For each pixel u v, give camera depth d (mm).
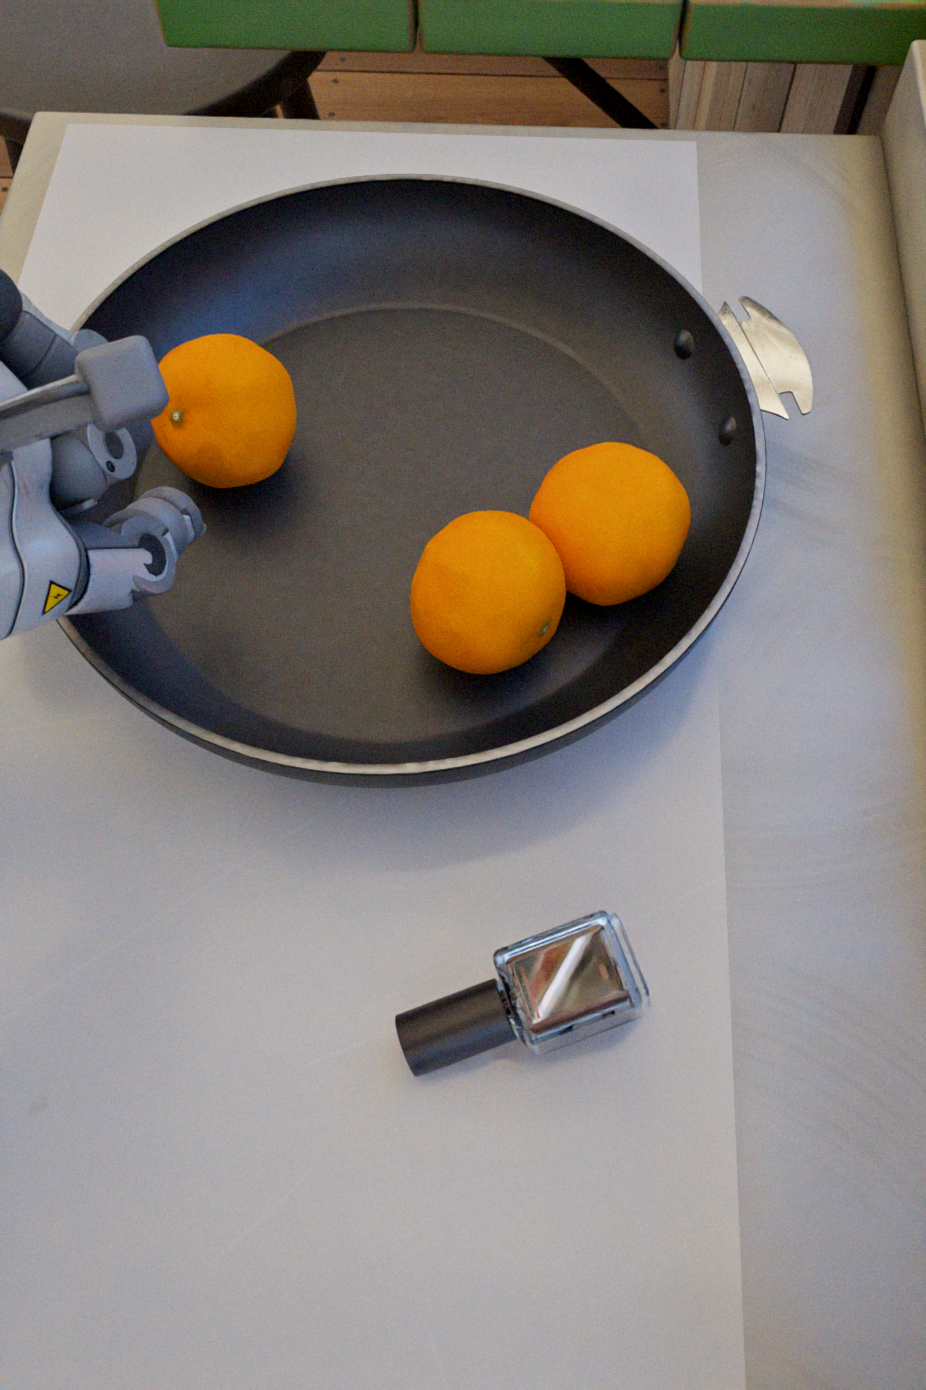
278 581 468
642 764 436
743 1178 373
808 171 577
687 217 563
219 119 600
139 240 561
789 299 539
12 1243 366
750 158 582
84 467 351
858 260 550
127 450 369
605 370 512
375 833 425
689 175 575
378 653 453
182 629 459
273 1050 391
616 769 435
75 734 444
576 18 572
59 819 429
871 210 564
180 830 427
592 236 499
